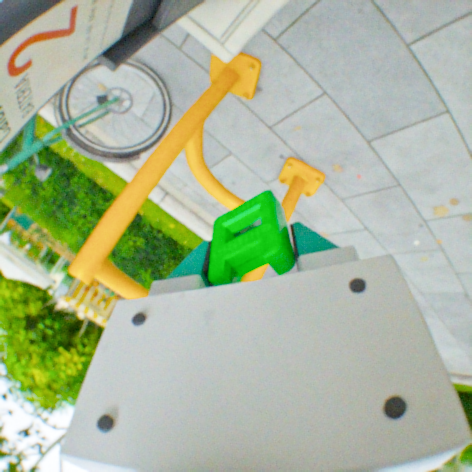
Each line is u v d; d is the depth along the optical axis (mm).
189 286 129
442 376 60
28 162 2847
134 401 80
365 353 73
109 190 3265
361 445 54
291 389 72
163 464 61
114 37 199
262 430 64
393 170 1274
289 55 1042
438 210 1309
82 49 169
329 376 72
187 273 141
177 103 1617
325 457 54
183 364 88
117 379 88
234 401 73
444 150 1023
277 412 67
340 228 1925
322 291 97
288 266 130
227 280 135
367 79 965
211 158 1959
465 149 956
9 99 130
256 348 86
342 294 93
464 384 3433
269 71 1155
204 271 141
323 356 77
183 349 93
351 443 55
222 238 156
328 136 1314
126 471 61
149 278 3368
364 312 85
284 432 62
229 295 108
